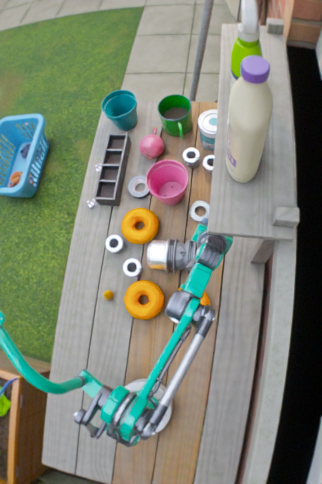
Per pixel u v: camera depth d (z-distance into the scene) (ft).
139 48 7.219
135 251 2.917
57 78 7.371
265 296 2.808
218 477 2.276
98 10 7.998
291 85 2.143
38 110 7.161
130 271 2.876
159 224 2.949
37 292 5.925
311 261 1.805
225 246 2.014
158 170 2.826
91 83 7.116
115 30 7.577
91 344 2.754
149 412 1.341
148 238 2.826
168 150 3.138
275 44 2.045
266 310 2.657
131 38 7.379
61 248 6.086
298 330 1.716
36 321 5.781
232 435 2.369
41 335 5.695
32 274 6.041
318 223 1.856
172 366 2.605
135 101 3.045
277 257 1.853
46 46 7.866
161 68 6.915
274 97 1.919
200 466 2.329
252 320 2.606
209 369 2.553
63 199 6.362
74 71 7.340
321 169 1.941
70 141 6.726
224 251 2.027
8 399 4.141
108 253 2.951
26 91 7.441
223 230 1.742
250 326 2.595
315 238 1.836
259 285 2.672
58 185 6.470
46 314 5.788
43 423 4.599
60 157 6.654
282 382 1.653
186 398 2.515
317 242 1.828
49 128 6.934
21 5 8.954
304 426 1.558
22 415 3.993
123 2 7.941
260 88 1.152
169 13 7.483
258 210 1.741
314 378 1.626
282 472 1.498
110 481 2.386
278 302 1.777
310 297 1.753
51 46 7.824
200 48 3.663
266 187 1.768
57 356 2.769
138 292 2.706
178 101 3.041
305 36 2.112
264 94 1.176
